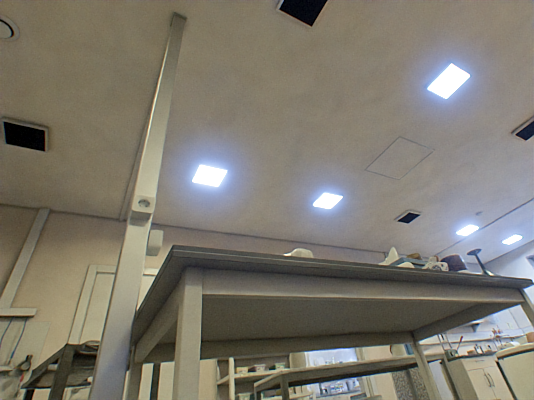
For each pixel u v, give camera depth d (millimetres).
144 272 3386
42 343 2616
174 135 2795
